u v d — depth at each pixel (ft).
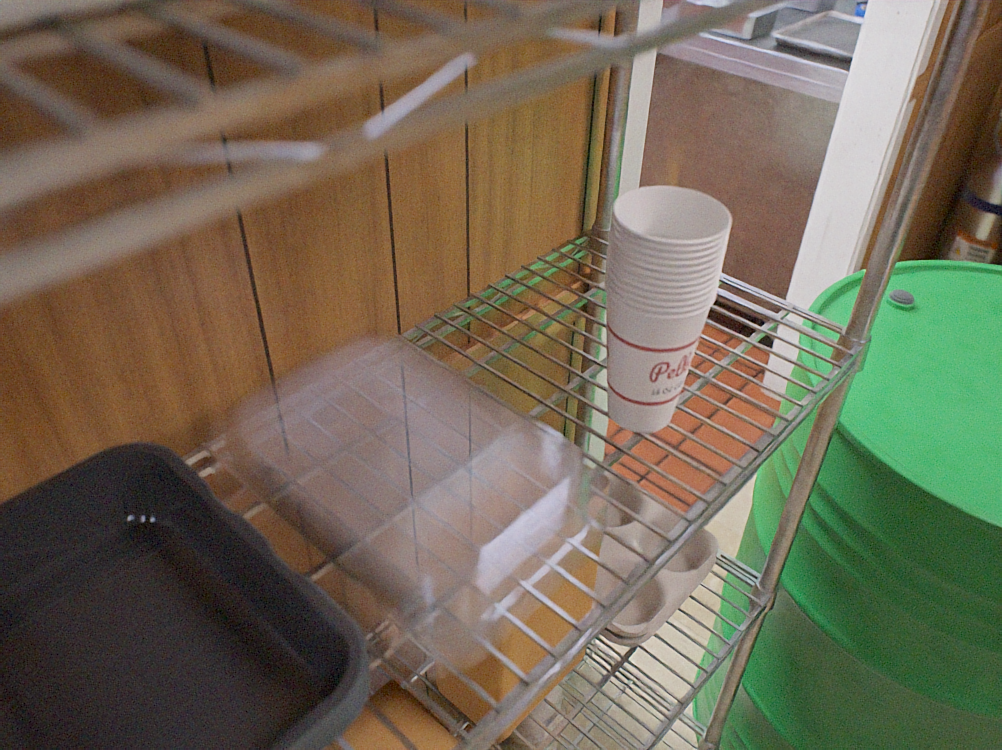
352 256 2.471
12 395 1.862
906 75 5.689
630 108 3.169
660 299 2.017
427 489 2.177
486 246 2.942
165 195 1.928
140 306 2.009
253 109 0.647
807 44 6.605
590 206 3.341
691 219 2.150
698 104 7.336
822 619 3.585
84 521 1.884
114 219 0.616
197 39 1.818
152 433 2.205
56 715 1.572
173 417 2.235
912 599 3.163
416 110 0.800
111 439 2.116
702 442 2.327
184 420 2.268
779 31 6.848
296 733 1.382
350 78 0.704
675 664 5.552
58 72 1.634
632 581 1.957
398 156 2.429
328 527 2.980
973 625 3.057
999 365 3.509
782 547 3.394
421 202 2.590
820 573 3.522
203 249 2.071
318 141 2.189
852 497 3.219
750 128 7.093
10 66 1.565
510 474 2.855
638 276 2.000
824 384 2.562
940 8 5.419
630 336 2.129
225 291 2.179
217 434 2.382
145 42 1.736
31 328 1.827
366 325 2.653
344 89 0.704
